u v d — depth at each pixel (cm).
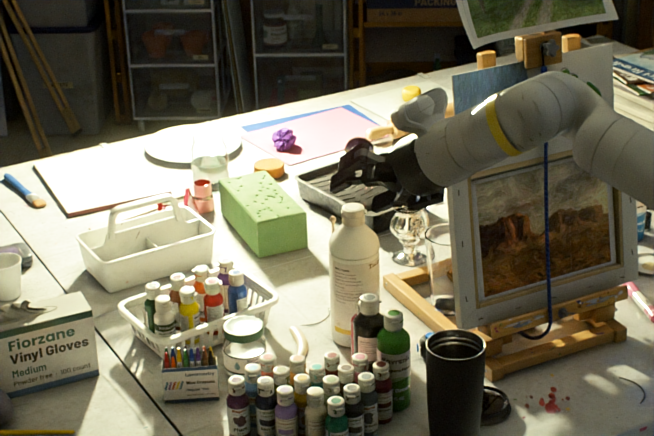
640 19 488.9
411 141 153.2
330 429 190.6
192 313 221.2
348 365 198.6
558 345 216.5
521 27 200.4
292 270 248.3
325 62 533.0
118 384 213.8
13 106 525.6
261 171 271.6
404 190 159.1
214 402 208.3
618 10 511.0
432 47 530.7
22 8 489.9
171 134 309.3
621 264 219.8
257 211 254.1
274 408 196.2
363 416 194.6
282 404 192.8
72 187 283.5
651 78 312.7
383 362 199.1
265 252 253.1
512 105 137.6
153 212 273.4
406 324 228.9
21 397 211.0
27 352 208.7
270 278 245.7
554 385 210.2
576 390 208.7
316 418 192.6
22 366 209.3
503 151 142.4
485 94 202.0
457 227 203.1
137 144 307.7
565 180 212.0
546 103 136.8
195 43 501.1
